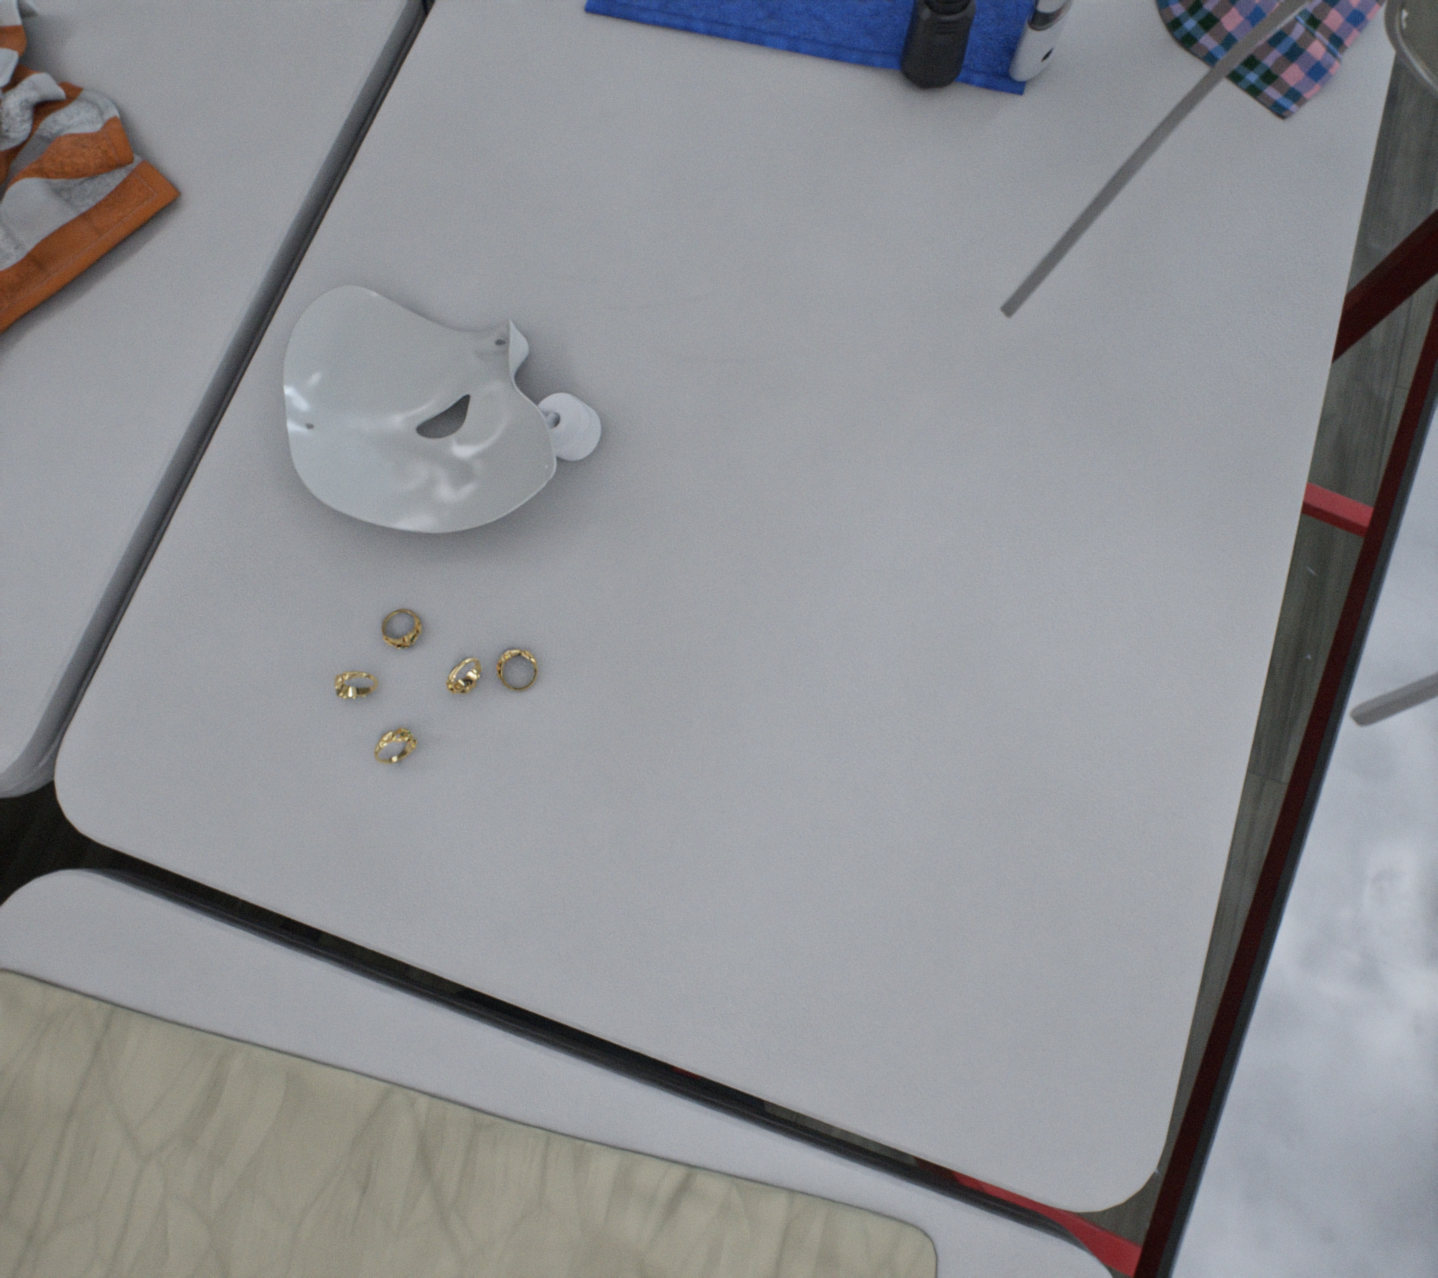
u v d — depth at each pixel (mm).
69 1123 486
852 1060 491
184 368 597
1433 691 214
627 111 635
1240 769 522
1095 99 629
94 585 564
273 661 550
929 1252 464
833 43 640
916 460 570
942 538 557
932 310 594
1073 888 508
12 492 580
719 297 599
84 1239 471
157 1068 491
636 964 505
